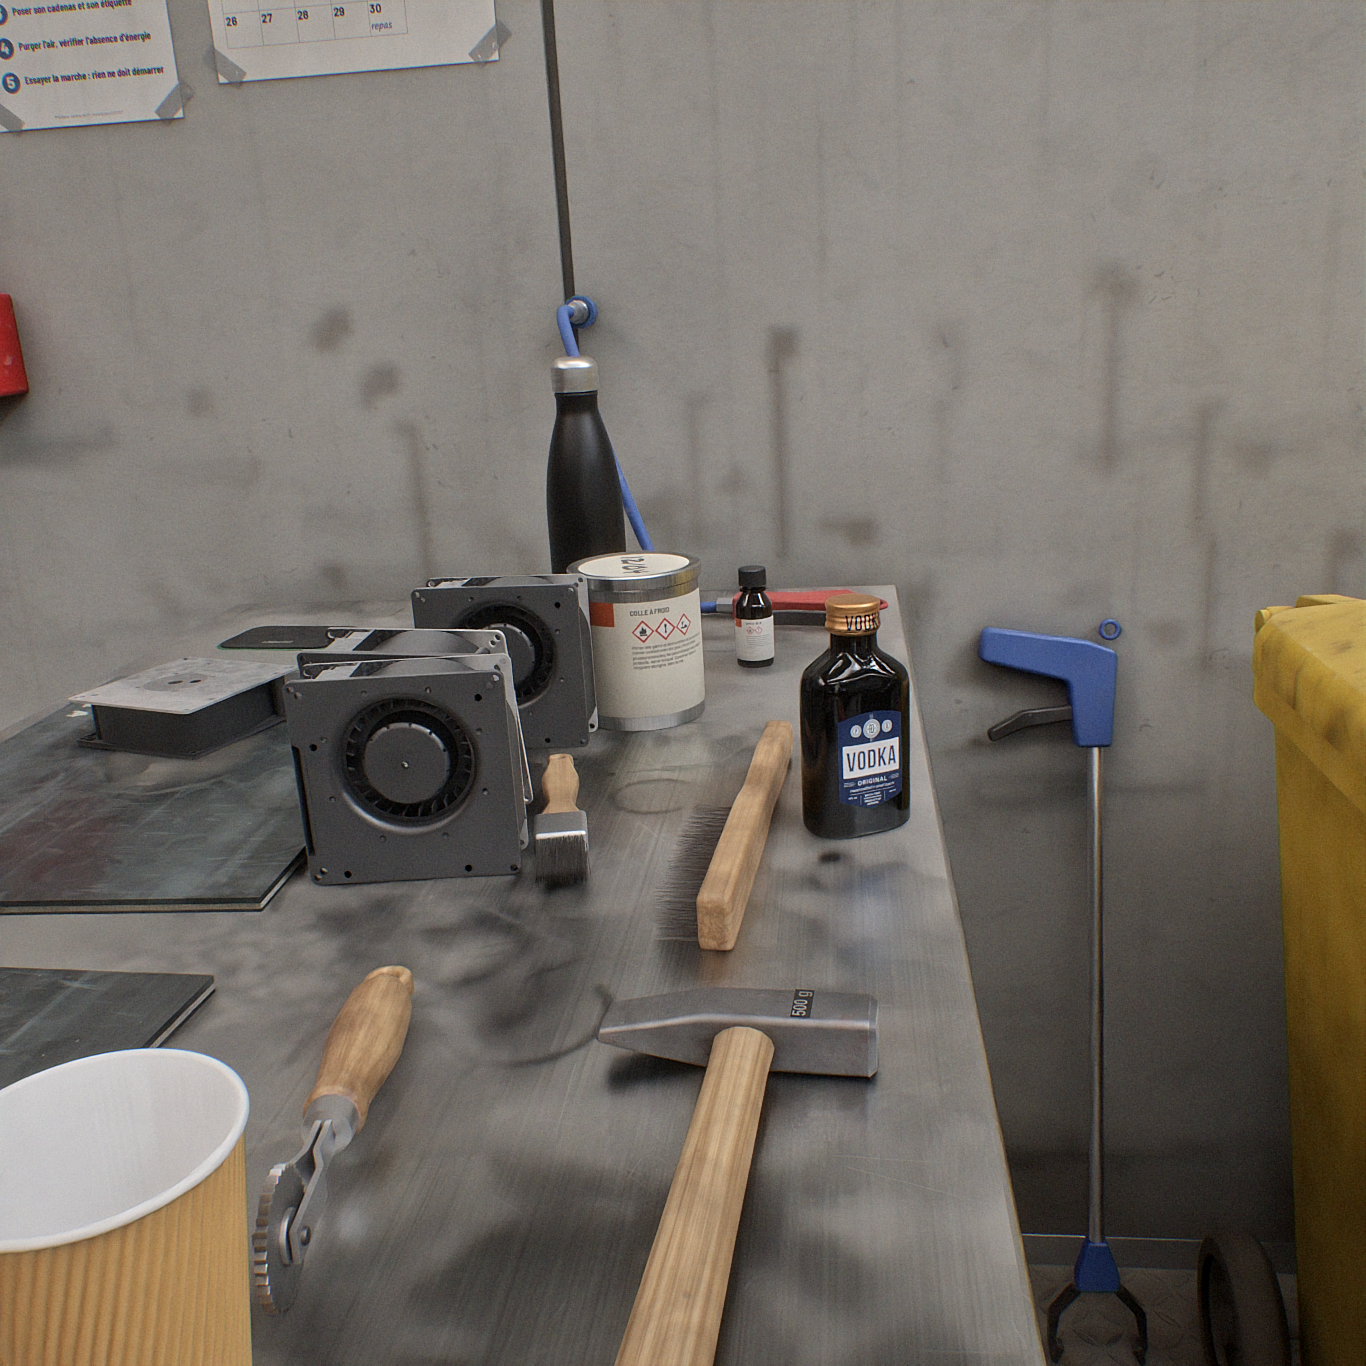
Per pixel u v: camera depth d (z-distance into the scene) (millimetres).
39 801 879
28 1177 397
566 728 946
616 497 1178
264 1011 613
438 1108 531
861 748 748
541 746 952
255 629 1356
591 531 1168
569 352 1262
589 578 951
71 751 979
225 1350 377
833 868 729
